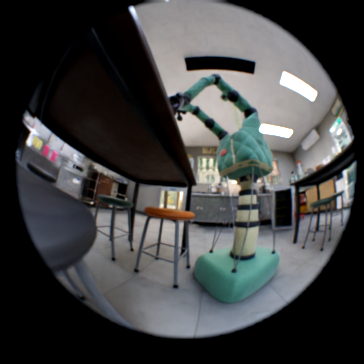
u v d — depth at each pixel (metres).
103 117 0.261
